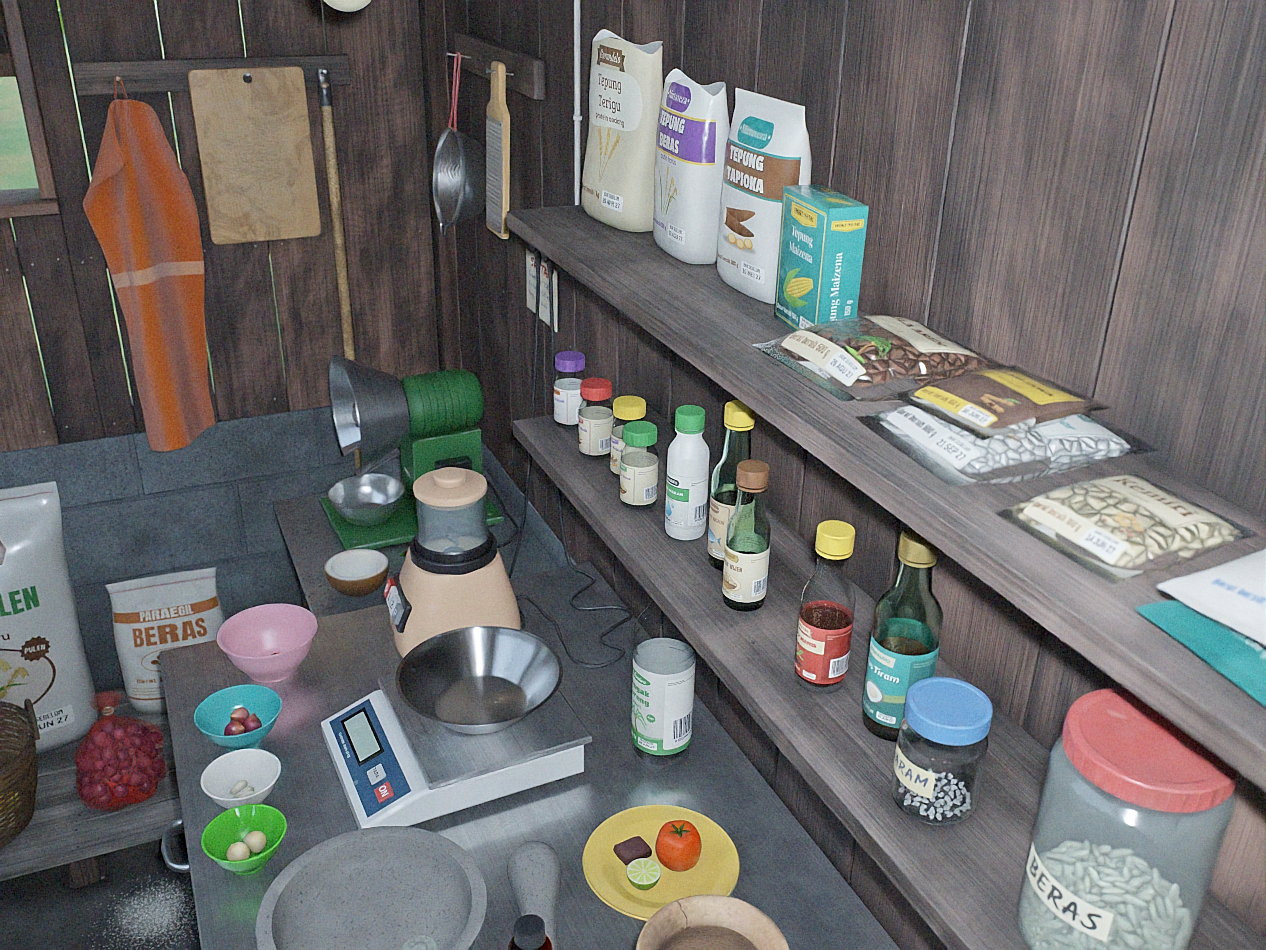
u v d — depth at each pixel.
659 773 1.519
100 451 2.524
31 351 2.384
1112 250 0.845
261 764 1.474
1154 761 0.715
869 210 1.107
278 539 2.784
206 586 2.610
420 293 2.676
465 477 1.666
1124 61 0.807
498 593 1.700
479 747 1.449
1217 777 0.702
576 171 1.750
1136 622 0.647
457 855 1.296
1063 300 0.897
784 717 1.026
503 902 1.319
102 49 2.215
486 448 2.514
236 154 2.325
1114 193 0.834
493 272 2.256
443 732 1.473
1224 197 0.753
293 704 1.633
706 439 1.514
